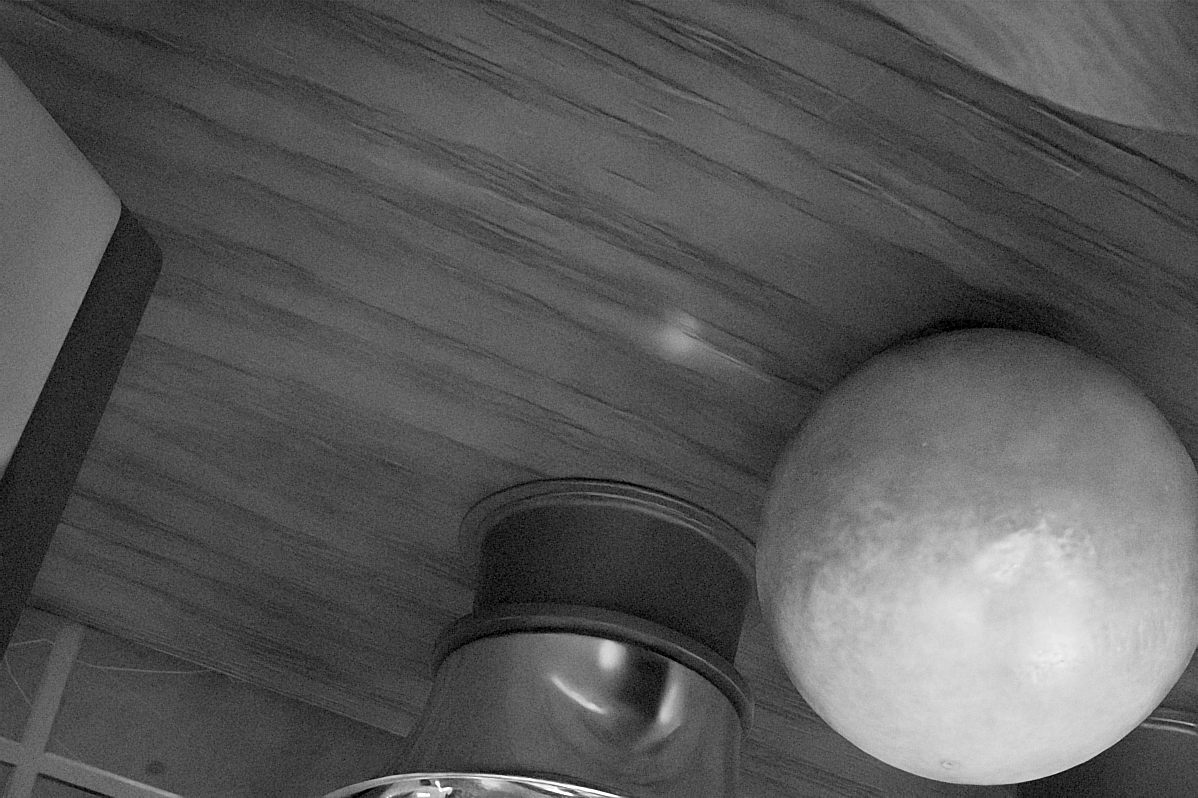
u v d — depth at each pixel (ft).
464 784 1.230
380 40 0.912
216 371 1.131
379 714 1.434
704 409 1.100
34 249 0.179
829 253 0.986
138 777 1.384
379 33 0.909
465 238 1.013
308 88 0.943
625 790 1.066
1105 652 0.923
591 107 0.928
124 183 1.014
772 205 0.965
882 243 0.976
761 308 1.026
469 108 0.939
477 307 1.055
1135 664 0.934
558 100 0.928
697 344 1.056
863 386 0.954
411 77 0.928
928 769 0.966
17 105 0.186
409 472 1.186
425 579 1.279
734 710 1.174
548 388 1.103
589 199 0.978
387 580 1.286
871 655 0.927
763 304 1.023
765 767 1.421
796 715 1.356
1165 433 0.957
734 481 1.150
